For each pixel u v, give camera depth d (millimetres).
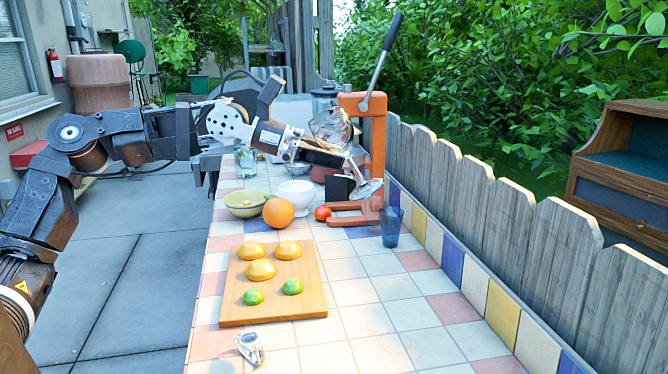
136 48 6159
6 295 464
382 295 976
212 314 917
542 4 3383
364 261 1123
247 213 1349
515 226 810
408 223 1294
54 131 573
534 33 4439
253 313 889
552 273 716
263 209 1296
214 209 1473
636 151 2093
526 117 4282
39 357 2056
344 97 1228
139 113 608
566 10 3215
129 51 6118
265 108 659
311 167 1690
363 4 9209
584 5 3233
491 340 830
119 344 2136
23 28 3786
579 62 3255
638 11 2664
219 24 10305
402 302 951
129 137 597
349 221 1313
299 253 1113
